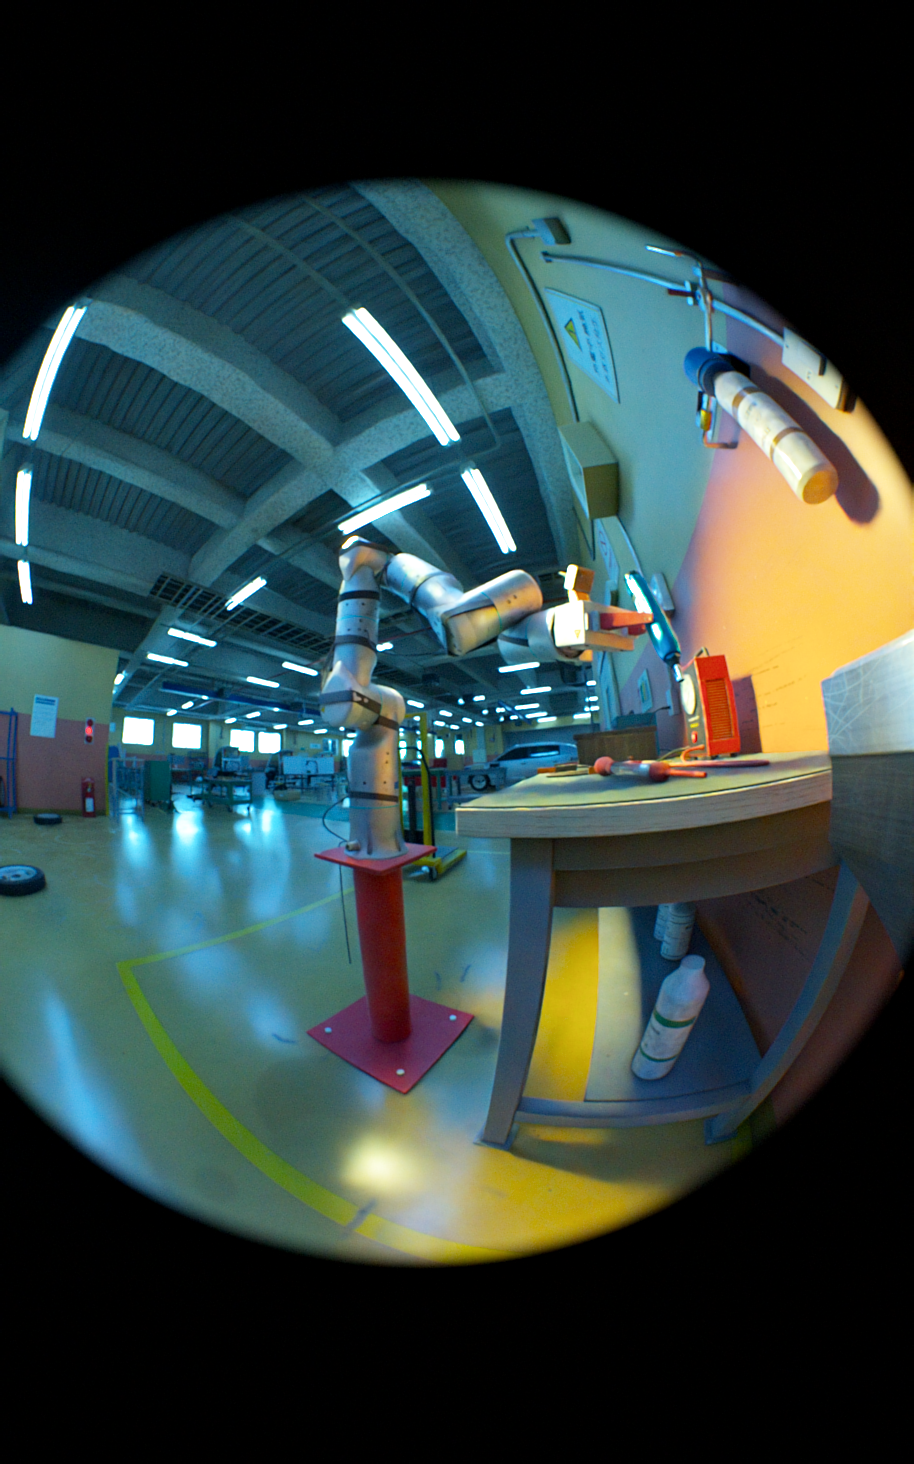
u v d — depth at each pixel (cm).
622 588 187.1
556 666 1250.9
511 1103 23.7
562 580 438.7
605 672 361.7
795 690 31.8
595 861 28.5
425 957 108.7
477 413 182.1
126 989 49.7
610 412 73.5
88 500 215.7
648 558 112.6
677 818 21.5
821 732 24.0
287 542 419.8
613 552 180.1
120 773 799.3
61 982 32.2
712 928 59.5
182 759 1433.6
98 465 145.0
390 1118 30.4
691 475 46.8
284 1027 60.0
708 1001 31.3
